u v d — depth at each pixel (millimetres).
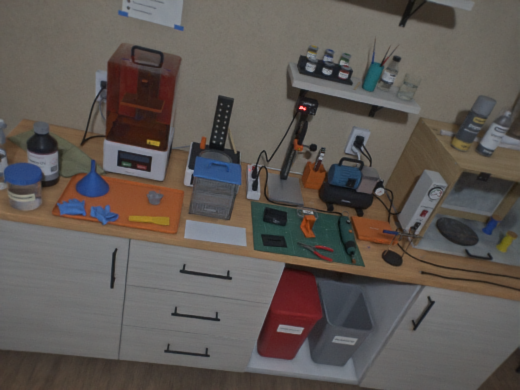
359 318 2013
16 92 1735
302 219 1691
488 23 1637
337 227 1705
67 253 1463
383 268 1570
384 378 1966
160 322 1691
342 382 2083
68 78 1706
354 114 1831
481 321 1743
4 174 1303
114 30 1606
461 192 1910
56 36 1614
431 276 1601
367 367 1947
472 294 1647
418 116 1847
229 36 1628
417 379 1976
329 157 1951
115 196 1528
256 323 1715
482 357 1886
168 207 1549
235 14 1584
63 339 1730
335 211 1801
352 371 2037
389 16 1606
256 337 1767
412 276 1574
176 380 1897
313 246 1553
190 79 1720
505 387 2325
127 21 1589
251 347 1805
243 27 1611
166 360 1837
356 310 2057
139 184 1613
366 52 1680
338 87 1578
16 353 1834
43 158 1412
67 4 1553
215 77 1718
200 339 1762
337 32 1632
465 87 1778
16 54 1650
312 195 1860
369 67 1594
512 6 1609
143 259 1491
